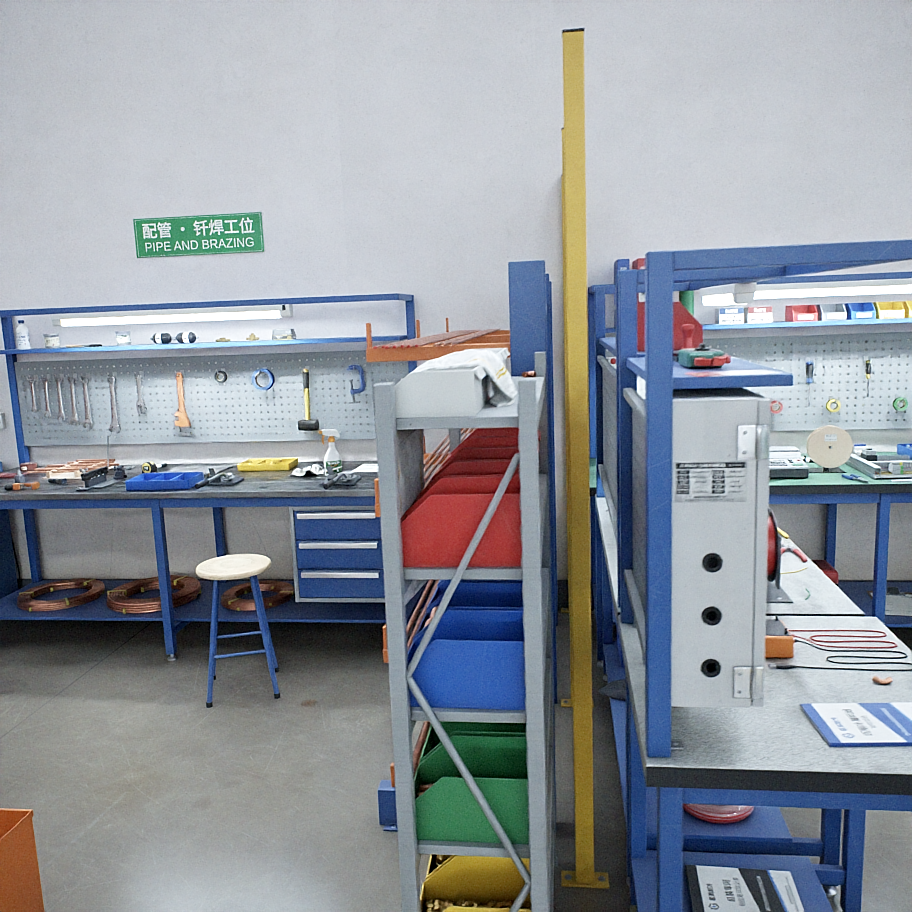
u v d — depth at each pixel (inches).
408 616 156.34
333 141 165.42
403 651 55.49
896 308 152.25
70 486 158.86
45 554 188.63
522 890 57.89
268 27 163.26
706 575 54.71
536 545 53.14
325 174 166.70
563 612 173.39
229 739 126.06
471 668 56.97
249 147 167.64
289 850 99.10
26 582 190.07
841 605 83.78
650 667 55.83
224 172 169.10
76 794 112.79
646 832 89.36
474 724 70.92
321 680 145.39
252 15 163.24
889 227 155.68
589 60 157.14
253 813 106.84
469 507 55.10
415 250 167.07
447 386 53.86
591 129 159.17
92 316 159.74
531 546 53.19
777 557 84.82
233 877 94.67
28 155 173.48
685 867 83.54
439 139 162.89
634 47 155.81
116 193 172.56
